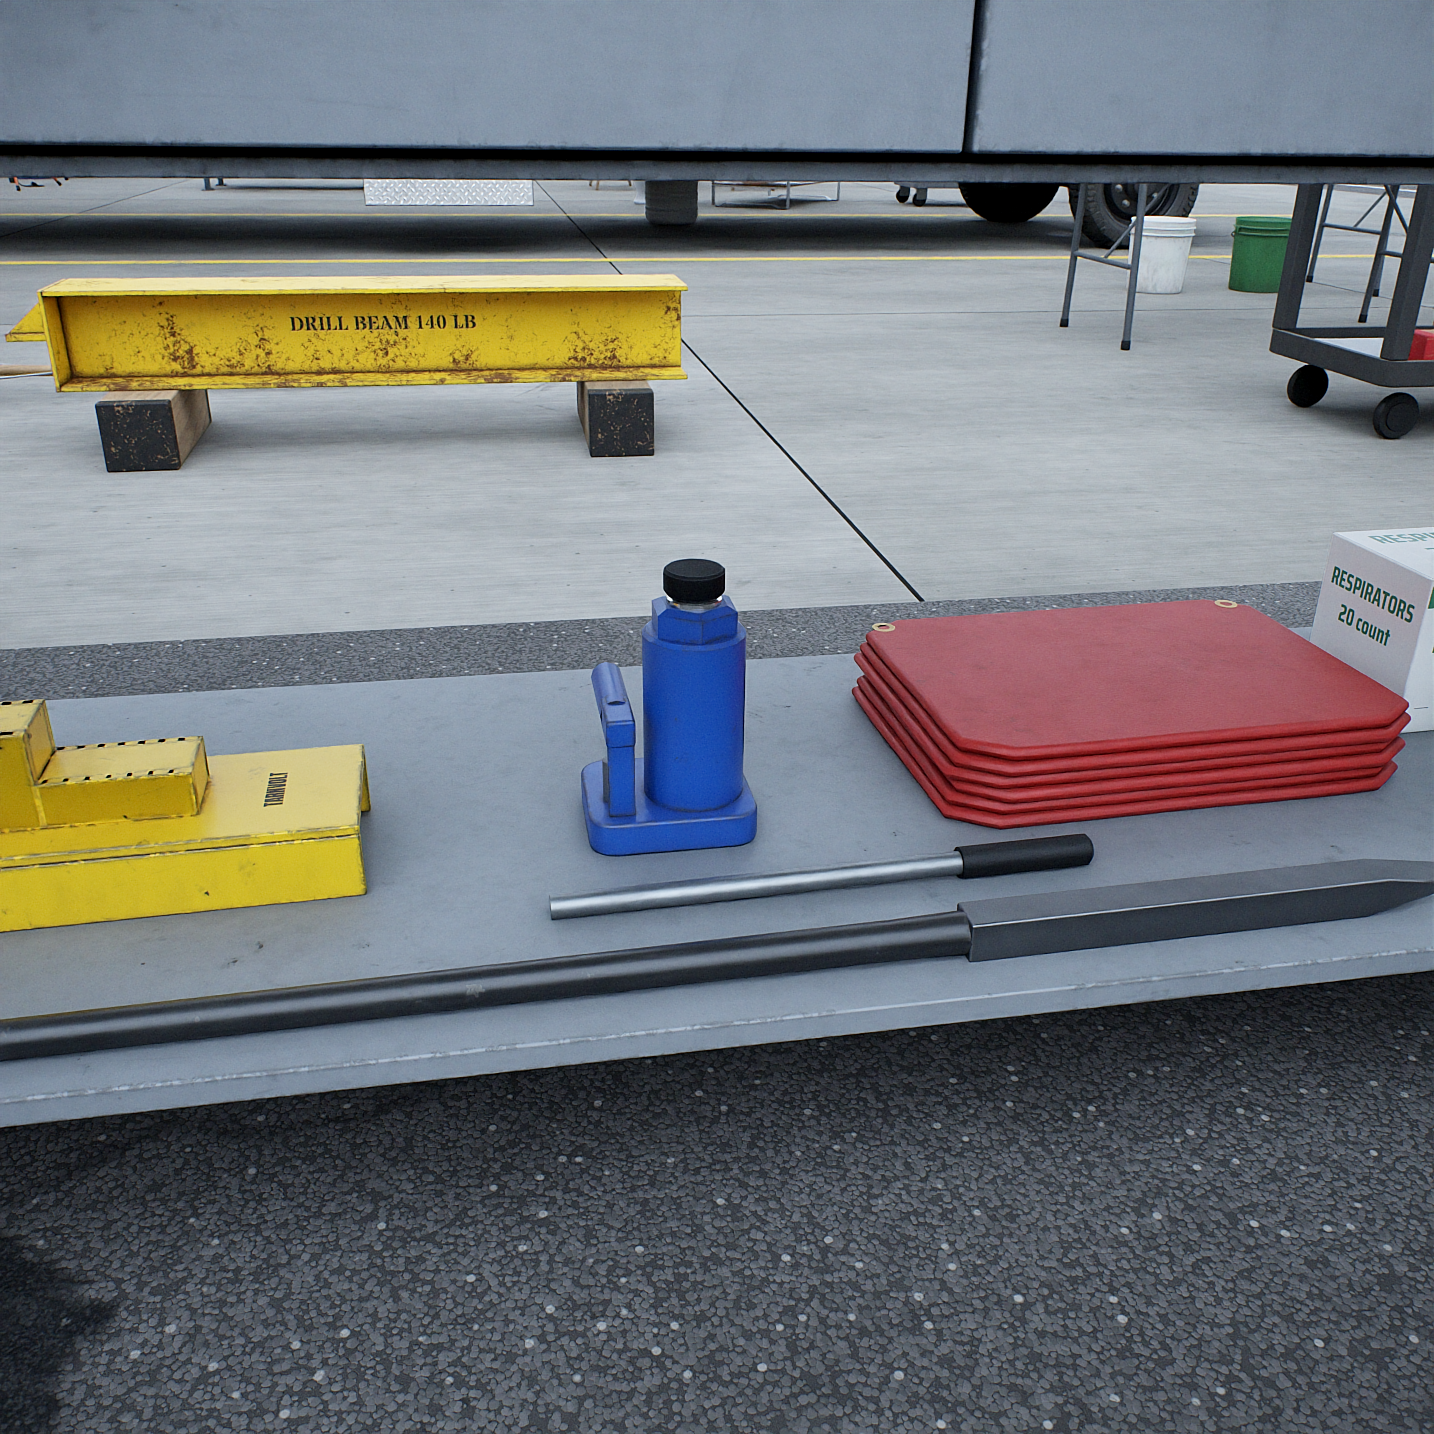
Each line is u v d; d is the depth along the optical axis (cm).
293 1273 86.3
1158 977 85.7
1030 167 56.5
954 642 120.0
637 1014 81.4
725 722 96.8
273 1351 80.9
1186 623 125.4
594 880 95.3
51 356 267.9
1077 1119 100.5
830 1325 83.2
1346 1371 80.7
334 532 232.9
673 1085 103.3
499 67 49.8
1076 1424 77.2
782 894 94.0
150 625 190.9
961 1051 107.5
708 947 83.4
